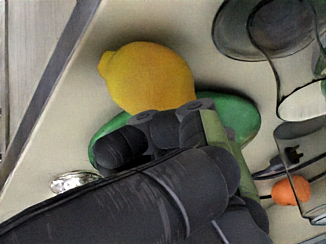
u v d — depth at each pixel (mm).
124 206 87
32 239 81
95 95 382
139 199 89
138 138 142
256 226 106
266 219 111
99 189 90
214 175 96
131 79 292
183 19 314
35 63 583
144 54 295
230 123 431
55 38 502
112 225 85
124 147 140
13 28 774
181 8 302
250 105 427
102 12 289
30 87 598
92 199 88
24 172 501
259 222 109
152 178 93
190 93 306
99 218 85
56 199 89
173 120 138
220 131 116
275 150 613
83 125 427
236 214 103
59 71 348
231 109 416
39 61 563
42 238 81
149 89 290
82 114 407
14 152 487
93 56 331
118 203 88
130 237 85
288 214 887
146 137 144
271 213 930
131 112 309
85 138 454
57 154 475
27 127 436
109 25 303
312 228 828
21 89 654
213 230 98
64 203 87
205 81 400
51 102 378
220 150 104
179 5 299
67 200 88
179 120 137
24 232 82
